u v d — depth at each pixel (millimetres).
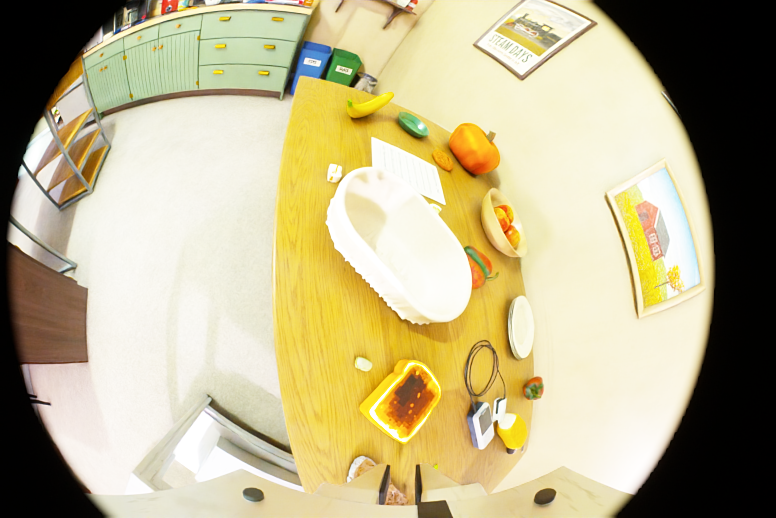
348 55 1271
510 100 542
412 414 263
